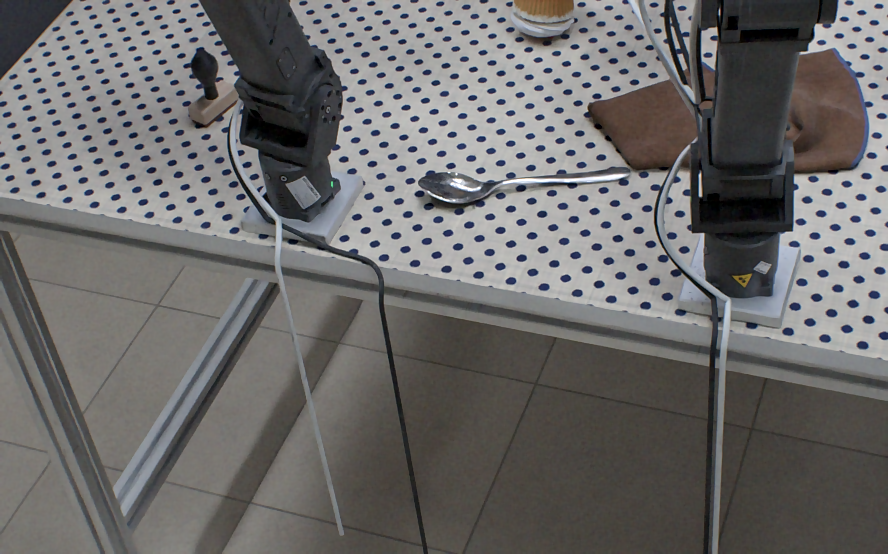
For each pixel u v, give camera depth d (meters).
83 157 1.498
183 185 1.452
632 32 1.561
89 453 1.818
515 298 1.310
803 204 1.348
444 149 1.453
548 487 2.171
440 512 2.158
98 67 1.608
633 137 1.416
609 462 2.193
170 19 1.661
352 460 2.242
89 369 2.431
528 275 1.317
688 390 2.277
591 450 2.212
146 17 1.669
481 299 1.326
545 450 2.221
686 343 1.302
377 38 1.597
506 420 2.269
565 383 2.311
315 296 2.502
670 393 2.276
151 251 1.460
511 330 2.403
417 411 2.299
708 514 1.375
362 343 2.414
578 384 2.307
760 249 1.216
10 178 1.485
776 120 1.096
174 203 1.434
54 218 1.461
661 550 2.075
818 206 1.345
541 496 2.161
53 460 1.808
